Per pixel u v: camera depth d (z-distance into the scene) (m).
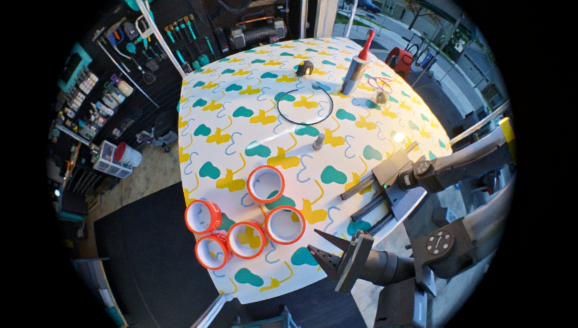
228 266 0.270
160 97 1.137
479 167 0.069
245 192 0.348
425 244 0.090
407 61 1.069
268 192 0.346
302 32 0.932
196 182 0.361
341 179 0.350
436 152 0.362
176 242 1.000
